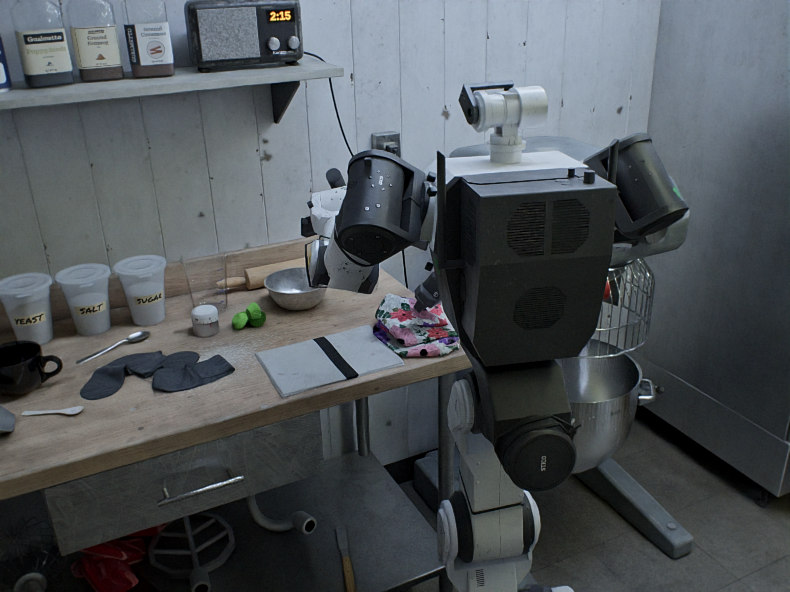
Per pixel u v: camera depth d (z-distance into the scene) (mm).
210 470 1548
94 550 1994
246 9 1728
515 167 1195
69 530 1455
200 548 2076
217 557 2073
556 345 1197
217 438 1517
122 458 1439
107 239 1935
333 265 1341
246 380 1638
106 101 1819
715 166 2383
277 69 1785
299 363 1694
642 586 2239
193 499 1554
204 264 2046
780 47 2102
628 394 2070
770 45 2128
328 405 1609
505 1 2197
